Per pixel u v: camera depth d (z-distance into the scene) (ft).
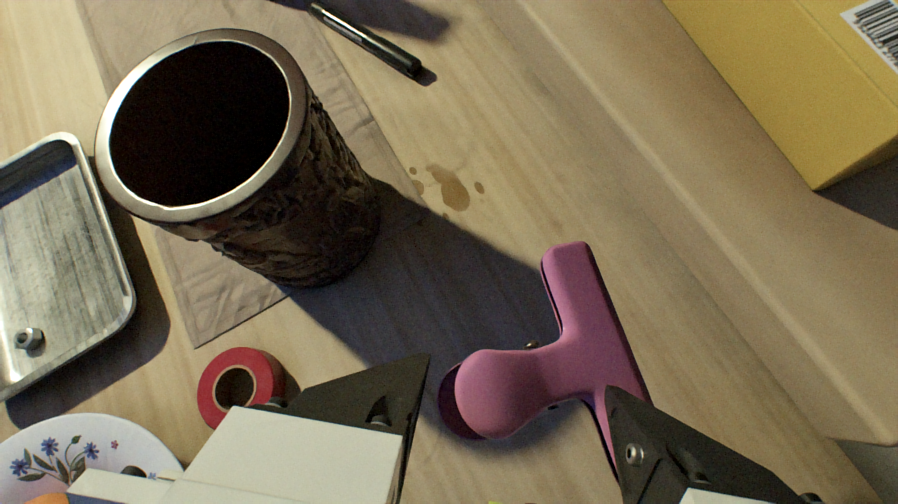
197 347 1.177
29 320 1.248
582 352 0.569
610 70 0.355
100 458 1.010
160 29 1.528
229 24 1.498
